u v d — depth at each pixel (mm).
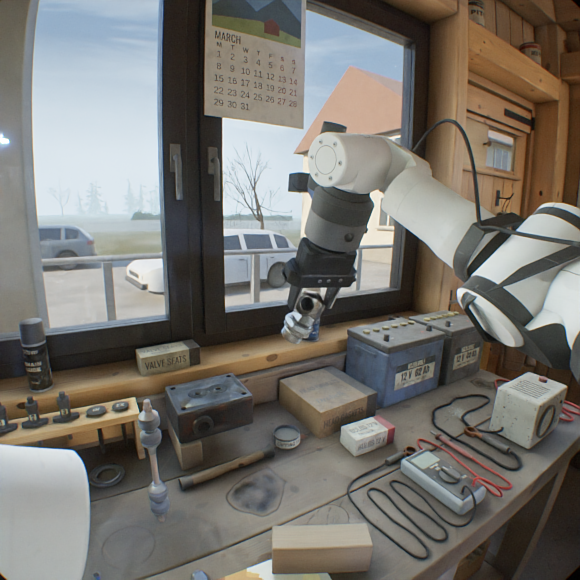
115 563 485
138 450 730
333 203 458
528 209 1828
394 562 506
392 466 734
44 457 131
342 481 691
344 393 903
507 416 803
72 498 122
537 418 741
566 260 265
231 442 810
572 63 1498
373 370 983
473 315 333
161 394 838
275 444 801
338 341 1124
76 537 115
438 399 1015
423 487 659
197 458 719
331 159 415
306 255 514
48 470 125
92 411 697
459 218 353
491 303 290
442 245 368
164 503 564
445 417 920
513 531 1006
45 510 112
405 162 446
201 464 726
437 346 1035
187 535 552
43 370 733
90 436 734
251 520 591
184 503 622
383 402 961
